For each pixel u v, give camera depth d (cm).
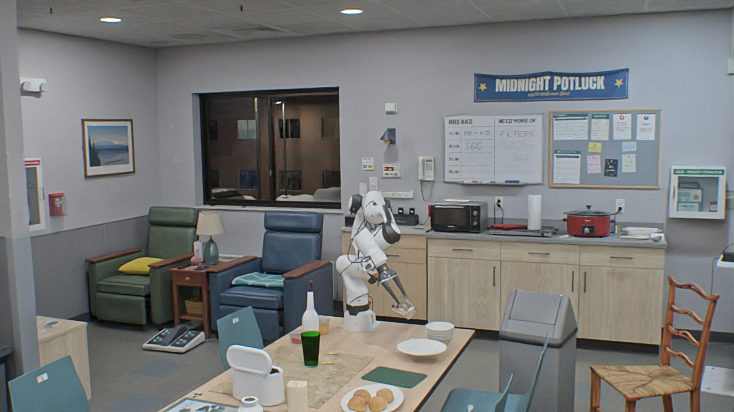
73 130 611.6
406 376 283.0
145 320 598.2
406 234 591.7
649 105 541.0
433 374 285.6
